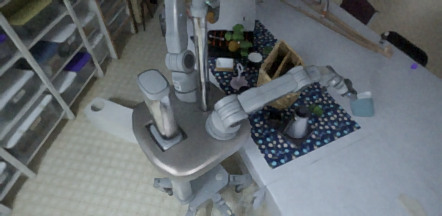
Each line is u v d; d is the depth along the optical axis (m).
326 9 2.192
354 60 1.910
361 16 2.363
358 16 2.402
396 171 1.343
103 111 2.183
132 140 2.245
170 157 1.085
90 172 2.095
